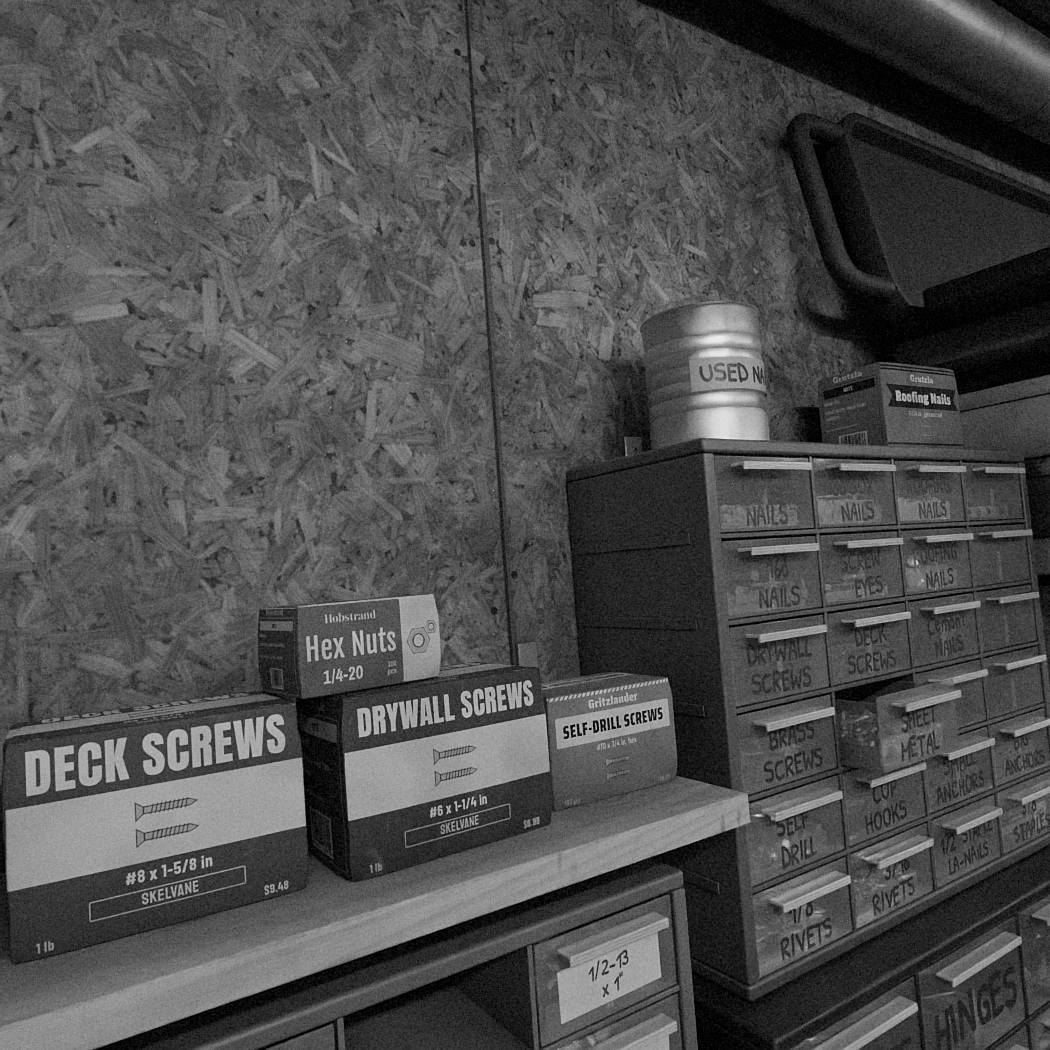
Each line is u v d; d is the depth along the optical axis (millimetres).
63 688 475
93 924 345
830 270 826
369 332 604
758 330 656
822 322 916
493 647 639
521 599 657
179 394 526
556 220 714
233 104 563
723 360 628
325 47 606
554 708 494
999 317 850
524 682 462
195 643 517
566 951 506
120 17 527
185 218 538
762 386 647
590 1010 464
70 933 341
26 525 472
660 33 811
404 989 402
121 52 525
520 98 705
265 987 334
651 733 531
